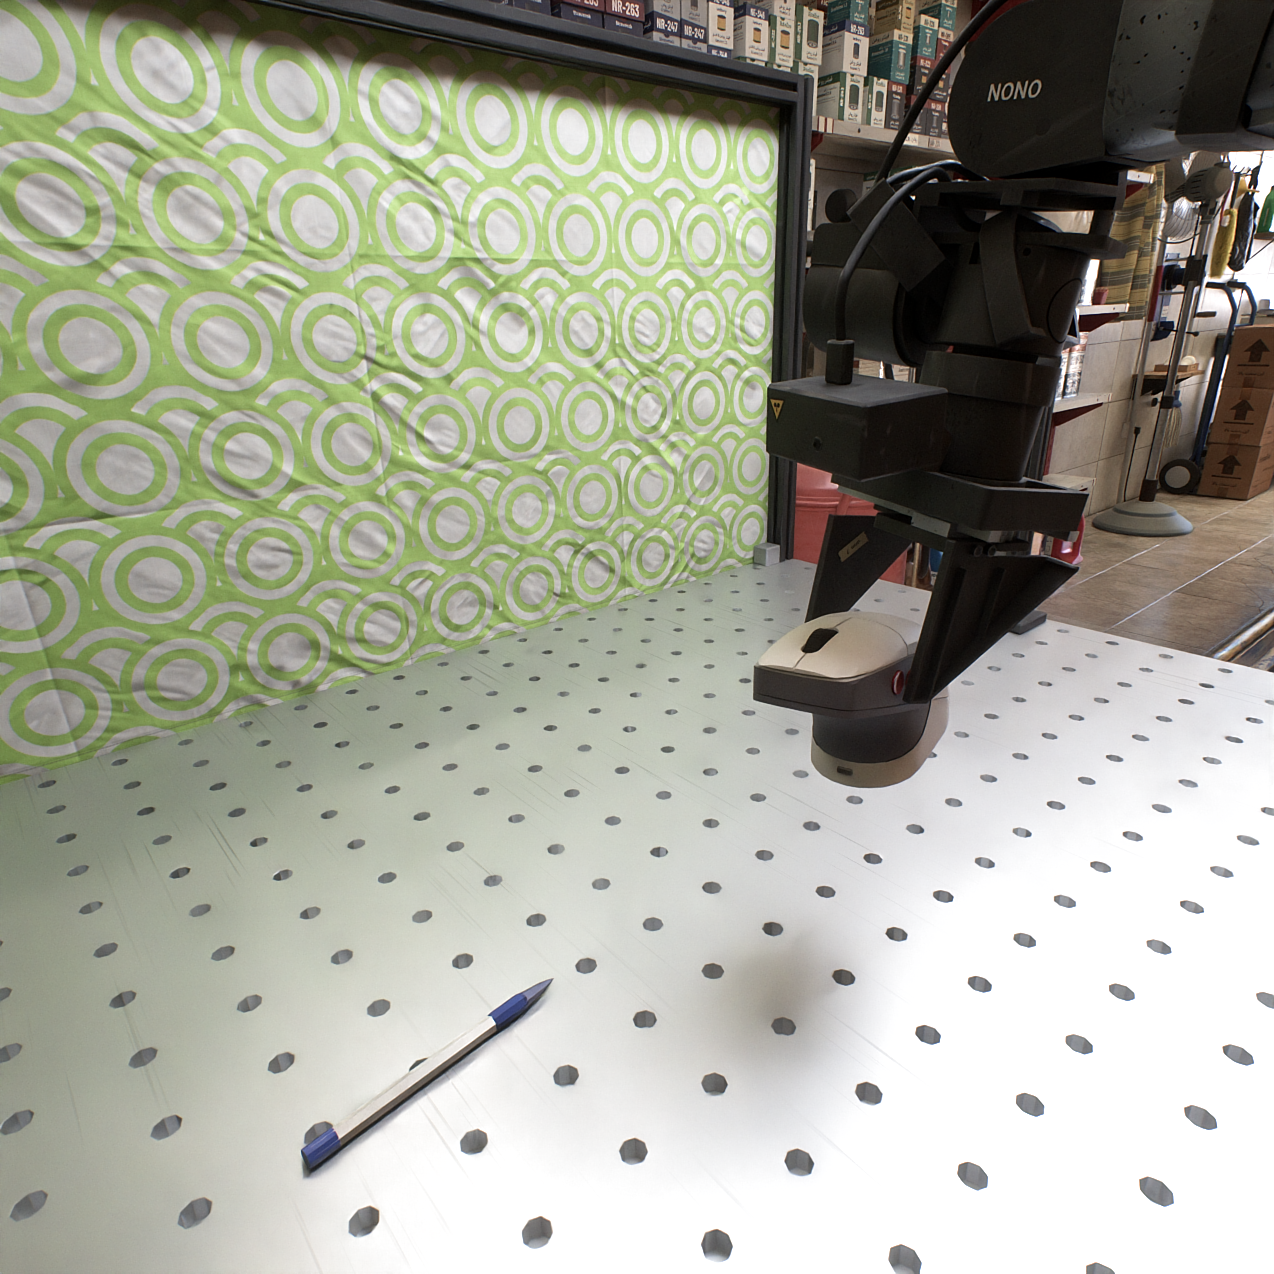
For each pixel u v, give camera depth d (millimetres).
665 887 534
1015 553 931
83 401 653
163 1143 381
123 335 659
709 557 1163
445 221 798
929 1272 320
